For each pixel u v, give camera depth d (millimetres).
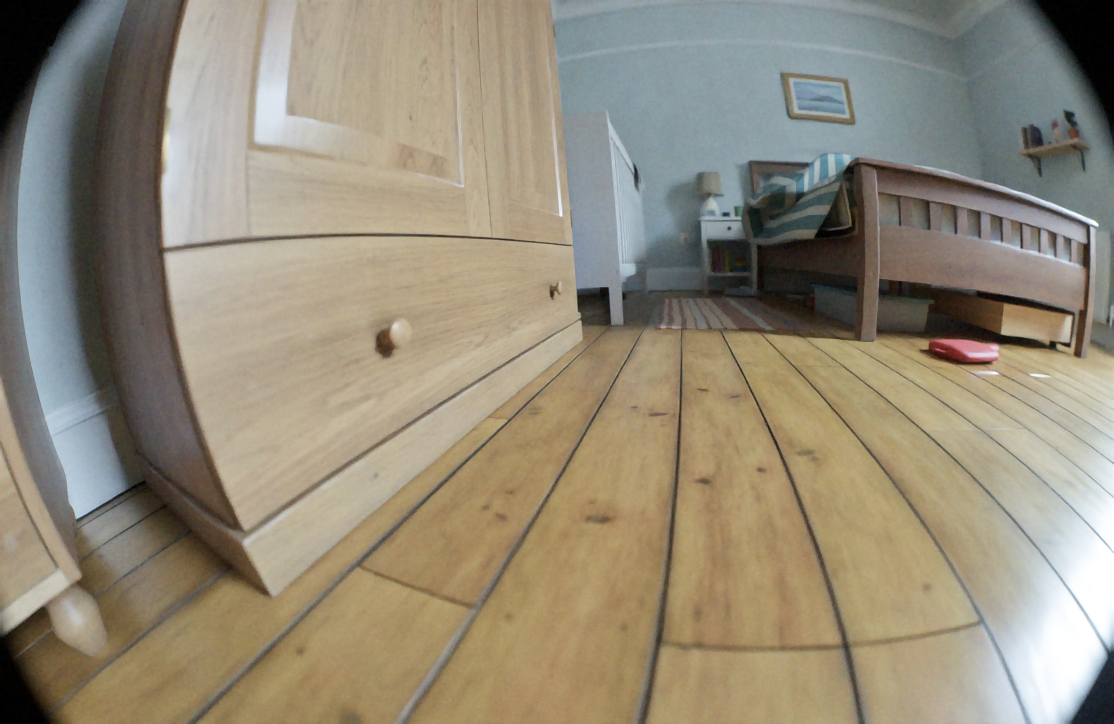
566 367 985
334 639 231
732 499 384
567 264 1145
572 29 2558
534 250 889
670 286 3103
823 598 231
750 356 944
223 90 183
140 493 405
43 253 215
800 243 1617
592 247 1478
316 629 238
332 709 171
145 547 285
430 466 518
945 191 760
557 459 516
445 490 455
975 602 159
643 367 917
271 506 282
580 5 2399
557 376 900
